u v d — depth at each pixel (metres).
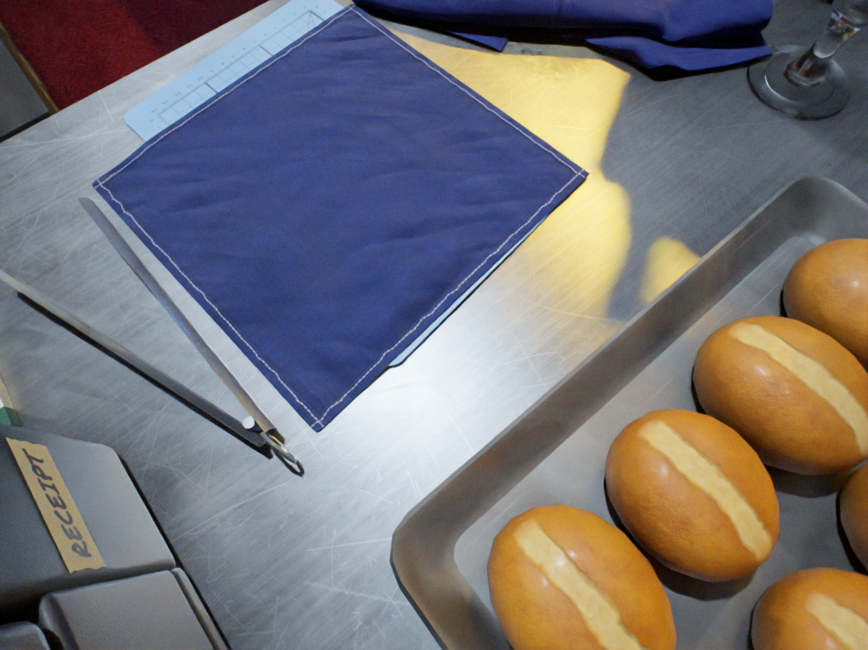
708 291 0.286
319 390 0.272
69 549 0.177
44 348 0.285
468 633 0.218
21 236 0.313
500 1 0.350
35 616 0.152
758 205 0.315
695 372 0.256
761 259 0.297
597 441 0.259
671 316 0.275
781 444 0.224
